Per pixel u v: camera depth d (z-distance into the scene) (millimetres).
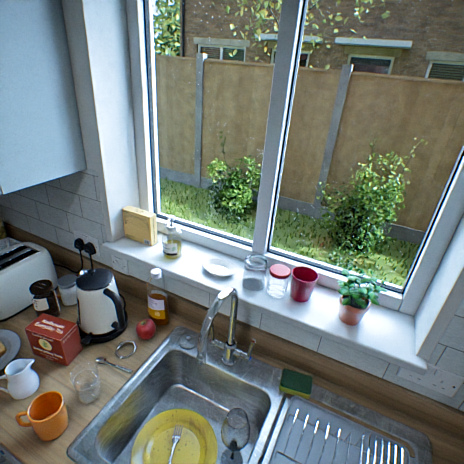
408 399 896
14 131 865
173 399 1090
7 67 806
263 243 1125
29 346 1038
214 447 938
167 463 904
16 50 813
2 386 909
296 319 940
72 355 996
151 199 1307
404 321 962
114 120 1075
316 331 922
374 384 929
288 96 896
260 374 1010
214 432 1003
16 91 841
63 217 1316
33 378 894
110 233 1221
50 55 895
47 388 915
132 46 1031
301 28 821
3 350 984
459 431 864
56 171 1017
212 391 1075
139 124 1151
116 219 1222
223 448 962
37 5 828
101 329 1060
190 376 1100
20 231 1505
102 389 926
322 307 993
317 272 1076
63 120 989
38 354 1002
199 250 1234
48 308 1101
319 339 970
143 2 982
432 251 878
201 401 1092
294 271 1017
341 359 964
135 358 1030
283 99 889
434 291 858
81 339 1080
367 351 870
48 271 1223
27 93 868
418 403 886
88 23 889
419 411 896
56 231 1386
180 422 1006
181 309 1190
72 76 974
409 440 857
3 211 1530
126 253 1179
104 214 1190
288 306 987
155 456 918
